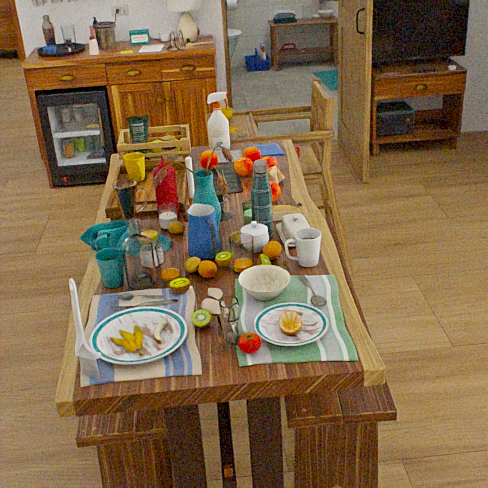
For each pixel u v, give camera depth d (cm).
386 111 496.9
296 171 286.1
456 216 410.9
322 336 183.9
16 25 472.5
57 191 476.9
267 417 187.7
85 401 167.3
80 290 211.8
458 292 338.5
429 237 389.6
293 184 274.5
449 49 485.8
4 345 319.7
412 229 399.2
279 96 649.3
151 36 484.2
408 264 364.7
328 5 738.4
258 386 170.0
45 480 245.9
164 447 217.0
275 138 324.7
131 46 465.5
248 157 289.7
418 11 472.1
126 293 206.6
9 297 356.9
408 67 489.0
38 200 465.0
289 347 180.4
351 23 450.2
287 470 243.9
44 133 457.7
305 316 190.9
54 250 400.1
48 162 474.6
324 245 228.7
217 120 305.4
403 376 285.2
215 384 169.3
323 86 671.1
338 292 202.3
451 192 441.0
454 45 484.9
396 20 473.5
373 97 481.1
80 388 170.7
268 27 743.0
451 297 334.9
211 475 243.7
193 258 215.7
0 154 549.4
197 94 460.5
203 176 236.3
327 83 677.5
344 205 432.5
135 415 206.4
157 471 221.2
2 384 294.7
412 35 479.1
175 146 292.0
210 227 215.4
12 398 286.2
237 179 281.1
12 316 340.9
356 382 172.2
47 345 317.9
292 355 177.2
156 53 443.1
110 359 176.3
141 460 218.5
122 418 205.0
